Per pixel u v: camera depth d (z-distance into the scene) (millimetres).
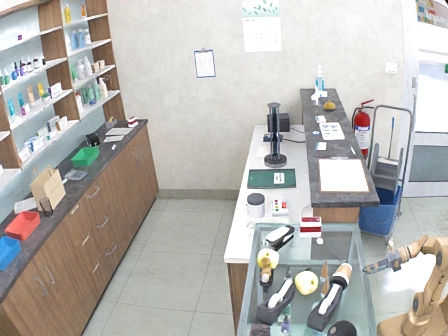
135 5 2871
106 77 3088
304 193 2154
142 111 3340
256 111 3154
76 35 2700
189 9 2825
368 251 2704
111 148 2801
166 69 3110
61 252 2006
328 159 1805
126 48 3072
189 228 3245
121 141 2907
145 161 3336
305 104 2594
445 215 2916
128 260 2919
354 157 1806
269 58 2915
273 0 2678
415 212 3044
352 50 2748
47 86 2465
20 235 1760
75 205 2186
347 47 2745
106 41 2924
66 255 2056
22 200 2198
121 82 3236
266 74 2984
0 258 1645
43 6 2180
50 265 1883
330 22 2676
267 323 1066
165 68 3107
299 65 2896
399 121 2944
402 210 3103
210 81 3097
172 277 2706
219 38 2905
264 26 2794
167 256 2930
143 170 3289
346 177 1633
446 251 851
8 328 1524
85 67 2786
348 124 2198
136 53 3081
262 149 2726
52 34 2281
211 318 2319
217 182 3561
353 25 2647
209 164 3483
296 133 2952
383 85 2829
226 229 3181
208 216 3383
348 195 1509
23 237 1777
